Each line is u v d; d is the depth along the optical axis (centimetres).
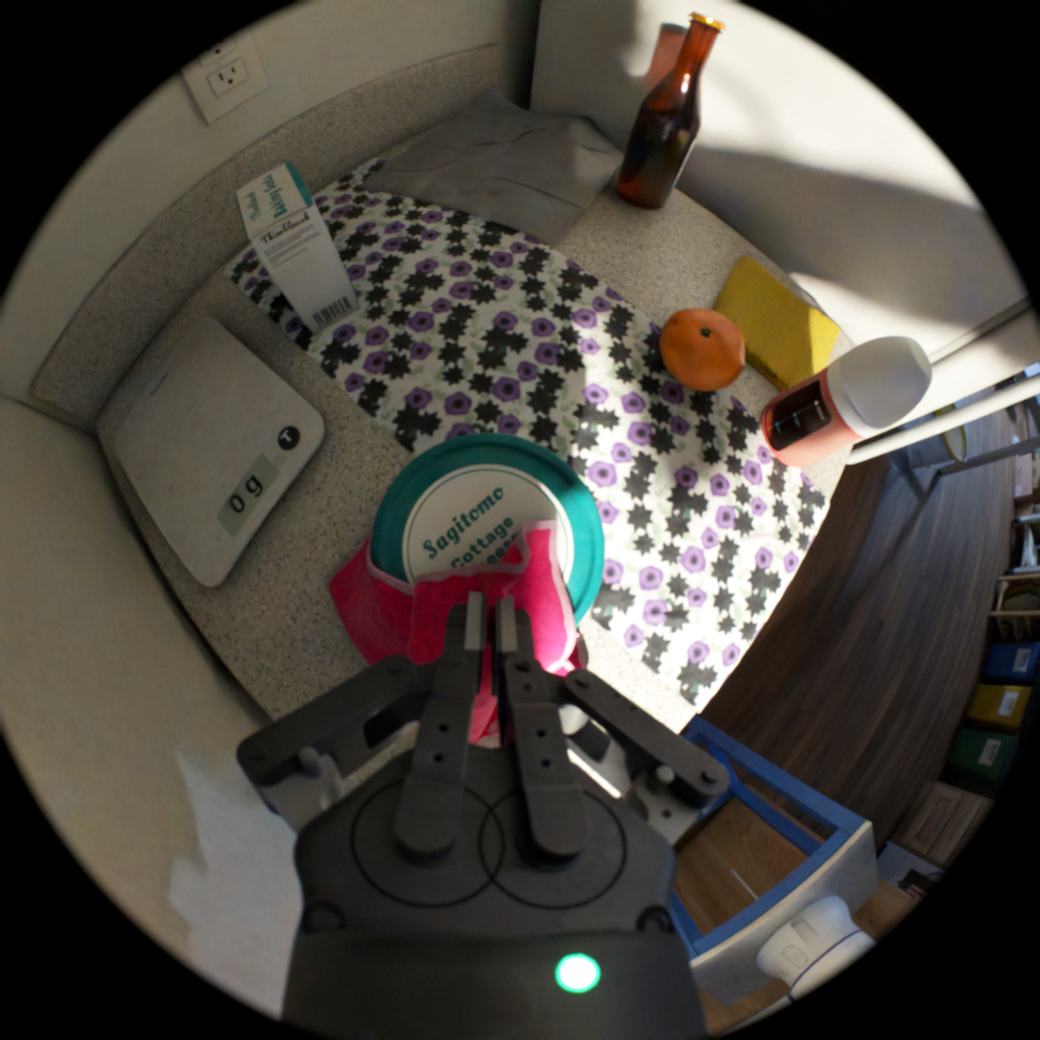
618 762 9.6
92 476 24.0
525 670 11.4
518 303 29.0
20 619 9.3
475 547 18.3
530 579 17.3
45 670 9.5
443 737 8.2
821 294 33.7
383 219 29.9
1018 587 109.7
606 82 27.1
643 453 27.8
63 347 17.1
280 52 13.0
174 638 22.9
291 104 19.5
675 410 28.4
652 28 16.9
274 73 14.9
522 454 18.9
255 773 6.4
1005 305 12.8
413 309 28.5
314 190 30.1
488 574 15.8
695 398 28.7
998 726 86.7
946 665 121.1
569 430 27.7
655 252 31.0
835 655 118.6
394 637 18.1
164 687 18.4
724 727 113.0
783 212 29.0
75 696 10.7
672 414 28.4
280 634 24.5
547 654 17.6
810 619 120.0
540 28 22.4
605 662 25.6
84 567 17.5
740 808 101.3
